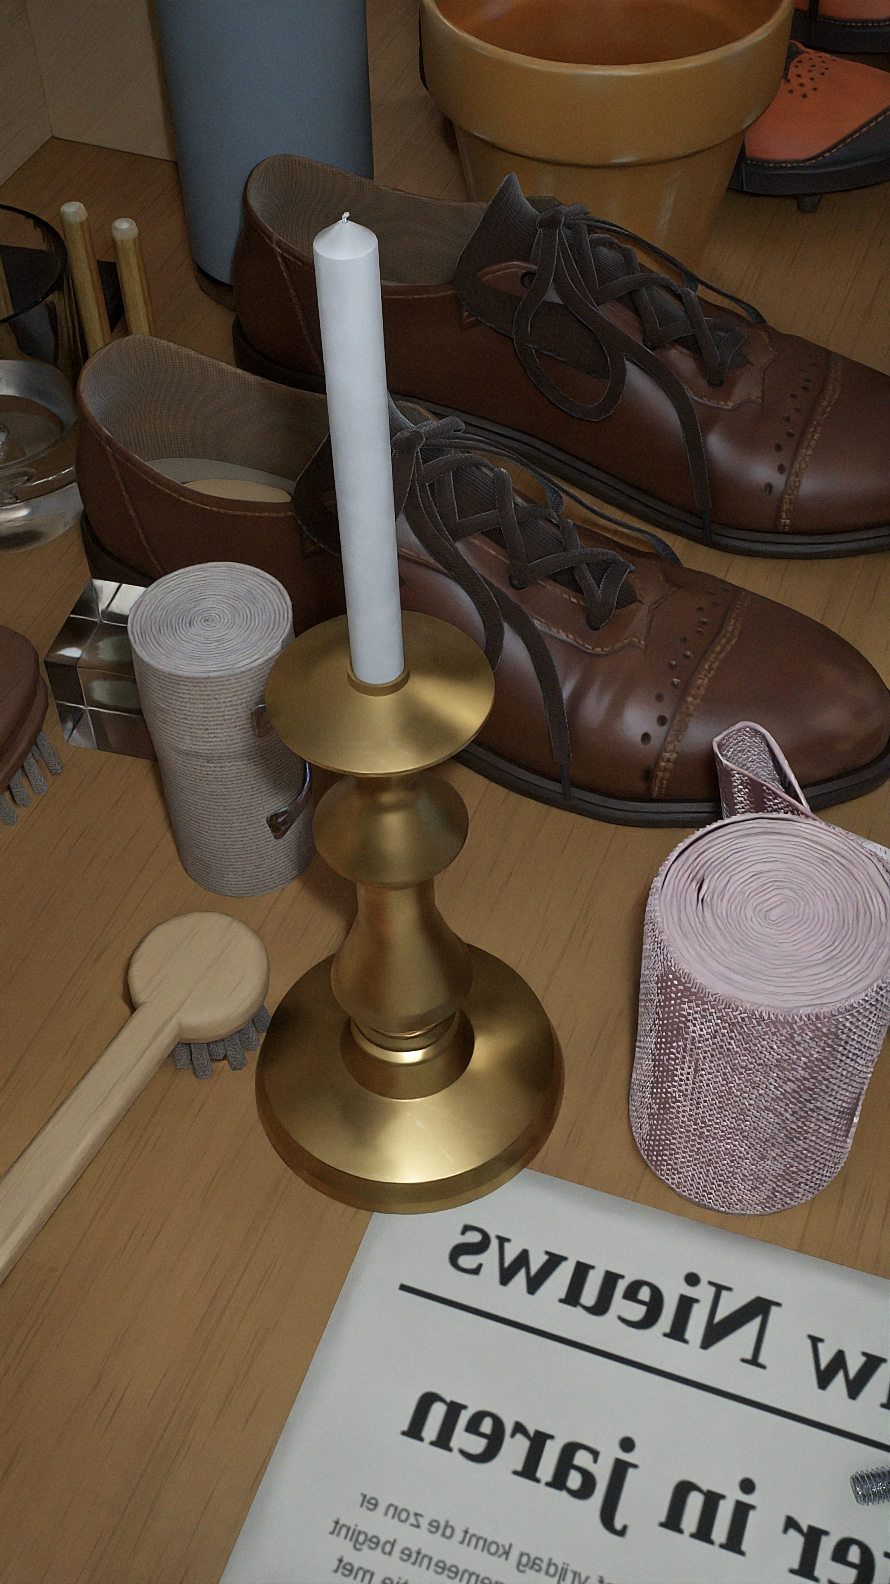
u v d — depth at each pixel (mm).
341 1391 449
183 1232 479
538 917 545
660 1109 461
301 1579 420
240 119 677
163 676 480
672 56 741
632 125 643
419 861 412
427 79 688
